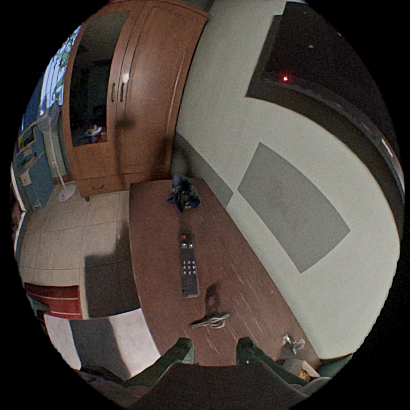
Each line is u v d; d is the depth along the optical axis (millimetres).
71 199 668
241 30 196
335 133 120
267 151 311
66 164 632
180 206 408
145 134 804
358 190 88
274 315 217
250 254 375
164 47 382
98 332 97
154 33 254
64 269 285
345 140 100
